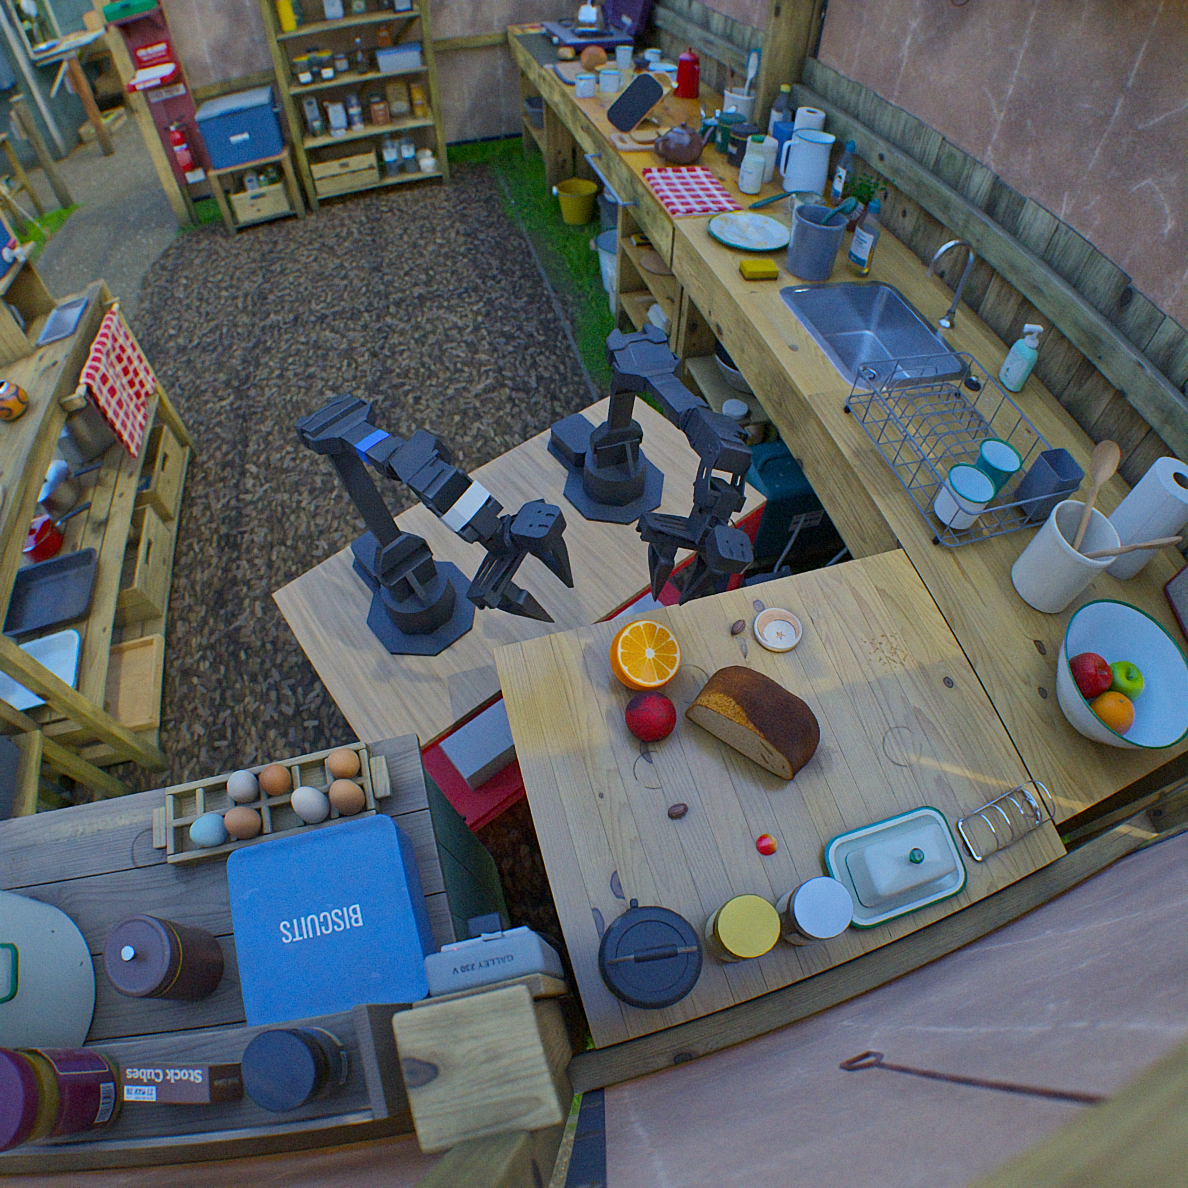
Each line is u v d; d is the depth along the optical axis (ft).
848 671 3.241
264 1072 1.277
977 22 4.031
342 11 9.457
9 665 3.779
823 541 7.088
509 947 1.724
